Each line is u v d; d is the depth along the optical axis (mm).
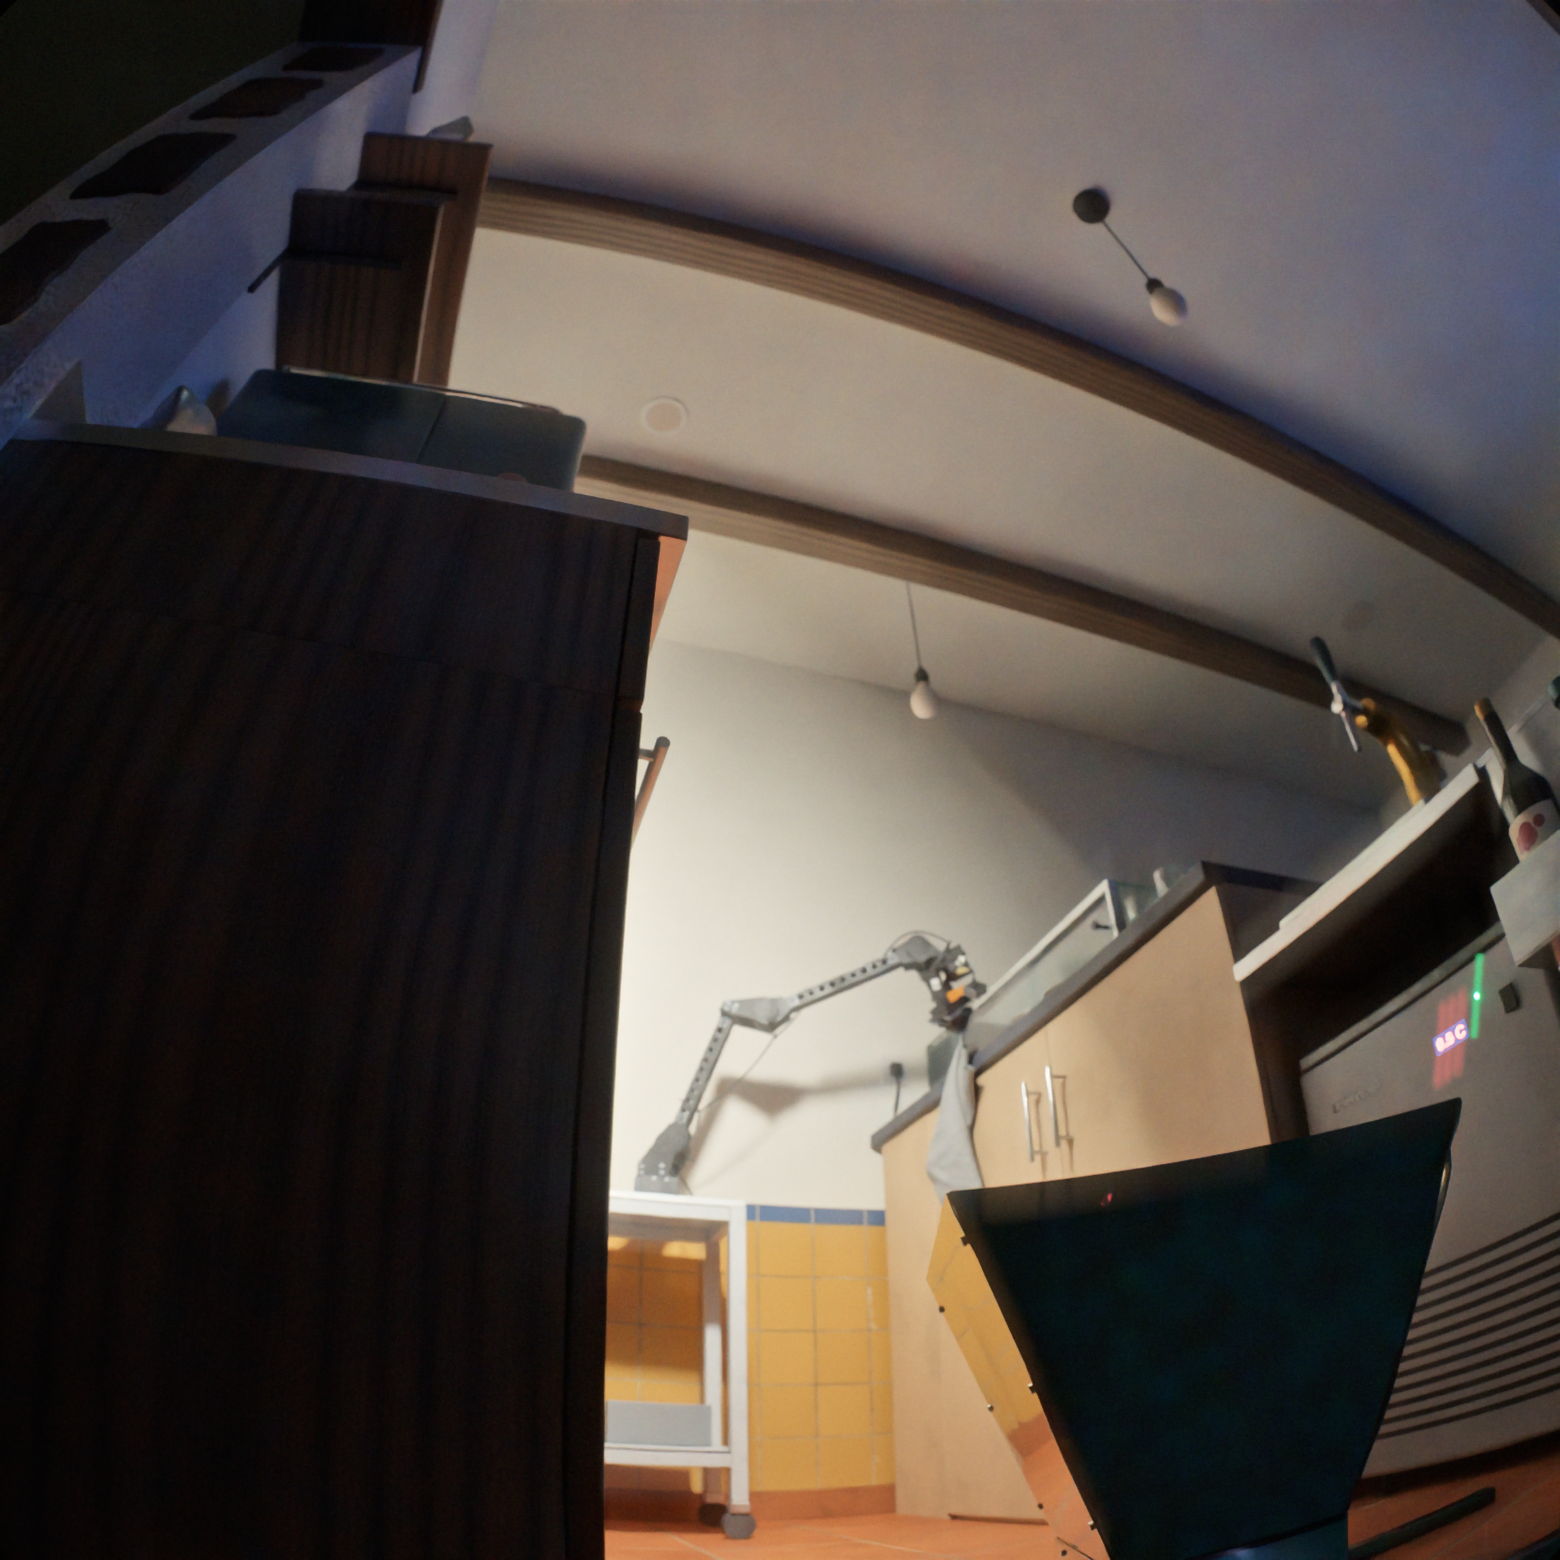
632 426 2800
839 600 3378
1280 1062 1346
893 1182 2472
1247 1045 1363
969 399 2733
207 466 638
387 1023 461
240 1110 407
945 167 2143
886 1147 2562
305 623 586
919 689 2826
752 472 2949
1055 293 2433
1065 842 3549
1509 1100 901
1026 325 2437
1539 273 2071
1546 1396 664
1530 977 917
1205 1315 542
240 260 977
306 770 527
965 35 1830
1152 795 3866
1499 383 2451
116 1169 362
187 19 1365
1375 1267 533
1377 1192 557
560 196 2115
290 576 604
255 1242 372
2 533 537
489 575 659
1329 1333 518
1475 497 2856
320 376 1124
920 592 3350
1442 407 2575
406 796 540
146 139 868
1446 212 2001
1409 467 2795
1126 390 2551
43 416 634
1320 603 3338
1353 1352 508
